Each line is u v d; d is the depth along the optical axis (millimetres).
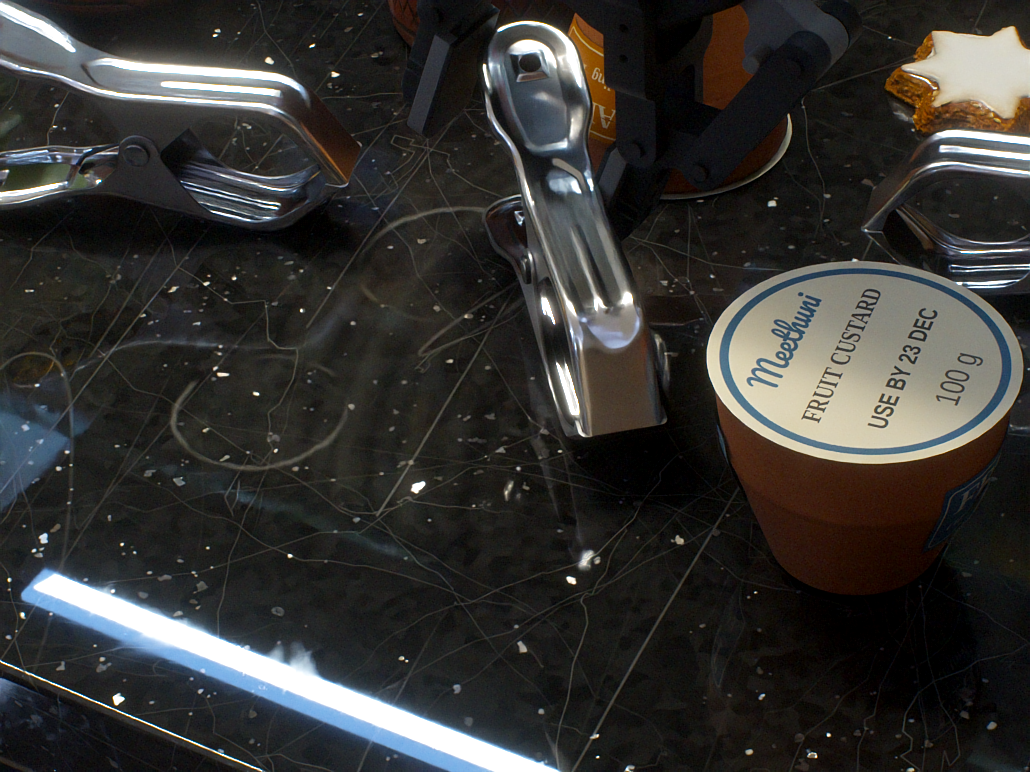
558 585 638
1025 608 624
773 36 634
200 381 704
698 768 590
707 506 657
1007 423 601
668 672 614
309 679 617
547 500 662
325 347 713
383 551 650
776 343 612
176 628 632
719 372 605
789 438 586
